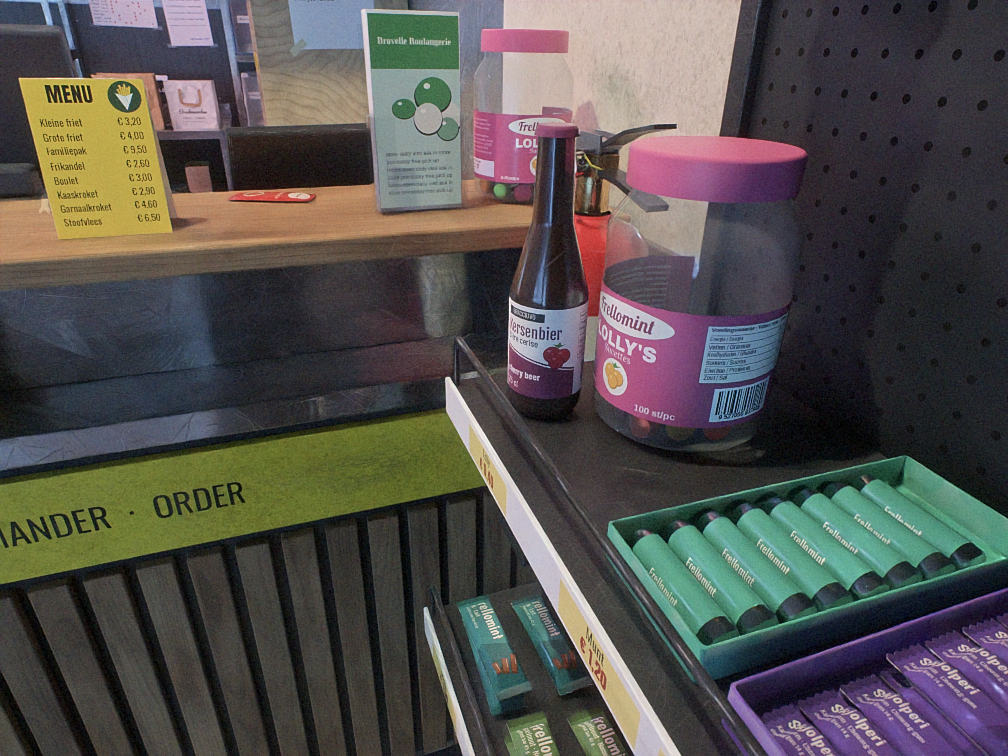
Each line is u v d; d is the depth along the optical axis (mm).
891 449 456
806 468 445
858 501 377
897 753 251
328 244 690
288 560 917
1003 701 263
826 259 486
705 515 365
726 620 298
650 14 715
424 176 778
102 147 655
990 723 251
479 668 590
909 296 426
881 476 418
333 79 1714
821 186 480
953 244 394
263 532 903
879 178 435
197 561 867
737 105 536
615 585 345
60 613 834
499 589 1088
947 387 411
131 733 982
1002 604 319
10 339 785
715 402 423
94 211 666
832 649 282
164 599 876
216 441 820
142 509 810
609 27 798
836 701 277
